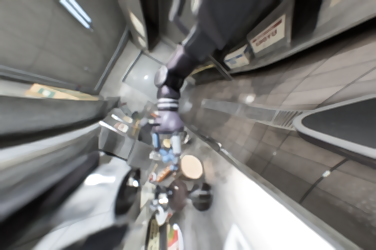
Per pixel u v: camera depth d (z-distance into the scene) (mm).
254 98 1066
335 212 509
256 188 172
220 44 148
